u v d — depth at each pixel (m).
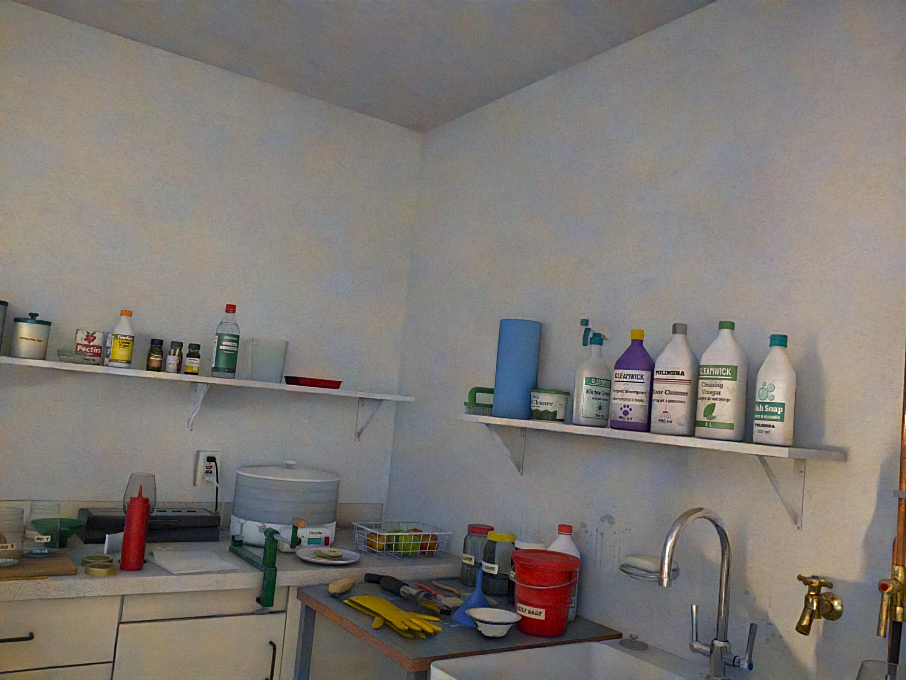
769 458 1.671
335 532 2.755
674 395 1.721
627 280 2.077
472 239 2.708
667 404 1.731
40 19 2.334
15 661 1.752
